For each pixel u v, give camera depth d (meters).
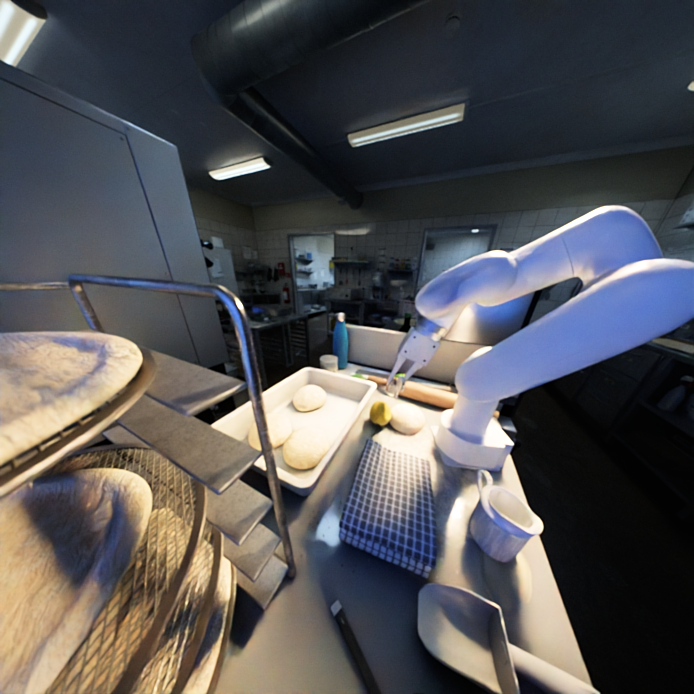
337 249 3.996
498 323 0.682
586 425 1.901
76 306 0.548
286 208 4.149
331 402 0.666
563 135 2.072
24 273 0.472
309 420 0.578
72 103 0.483
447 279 0.353
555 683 0.198
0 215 0.434
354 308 4.304
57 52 1.462
